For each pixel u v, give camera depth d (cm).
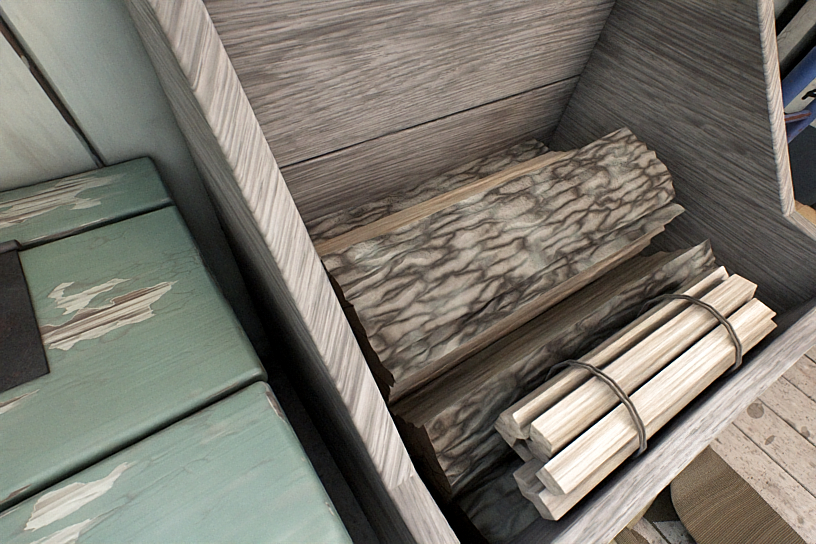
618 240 45.9
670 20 45.7
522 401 31.5
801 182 90.2
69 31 26.5
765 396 77.6
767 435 73.2
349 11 32.4
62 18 26.0
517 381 35.4
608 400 29.9
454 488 33.7
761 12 39.8
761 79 41.7
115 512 20.1
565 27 47.6
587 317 39.3
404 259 36.2
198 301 26.9
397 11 34.6
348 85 37.3
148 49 27.0
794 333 37.7
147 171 33.2
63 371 23.6
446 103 46.1
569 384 31.8
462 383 39.2
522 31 44.3
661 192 48.0
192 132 27.4
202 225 43.4
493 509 36.4
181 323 25.9
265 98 33.9
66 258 27.8
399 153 48.0
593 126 58.6
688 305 37.9
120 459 21.4
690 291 38.3
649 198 47.1
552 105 58.2
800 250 45.2
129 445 22.5
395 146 46.7
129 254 28.5
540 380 36.4
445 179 55.2
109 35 27.7
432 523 25.4
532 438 29.5
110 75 29.3
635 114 53.0
